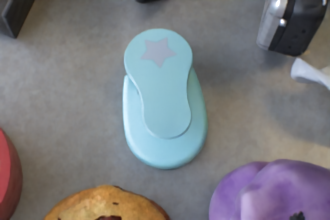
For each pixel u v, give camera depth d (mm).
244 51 558
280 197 422
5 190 482
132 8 564
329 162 540
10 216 523
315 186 422
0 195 481
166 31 535
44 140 539
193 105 532
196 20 563
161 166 527
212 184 534
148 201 513
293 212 423
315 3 478
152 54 526
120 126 543
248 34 561
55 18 561
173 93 512
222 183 519
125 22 561
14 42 556
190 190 533
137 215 504
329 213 418
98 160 536
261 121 546
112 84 550
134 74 519
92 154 537
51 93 547
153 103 509
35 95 547
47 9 562
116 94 548
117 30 560
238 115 546
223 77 553
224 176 527
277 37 526
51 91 548
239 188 506
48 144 538
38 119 542
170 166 527
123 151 538
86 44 556
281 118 546
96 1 565
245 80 553
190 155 527
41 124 542
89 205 507
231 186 512
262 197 421
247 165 512
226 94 550
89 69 552
